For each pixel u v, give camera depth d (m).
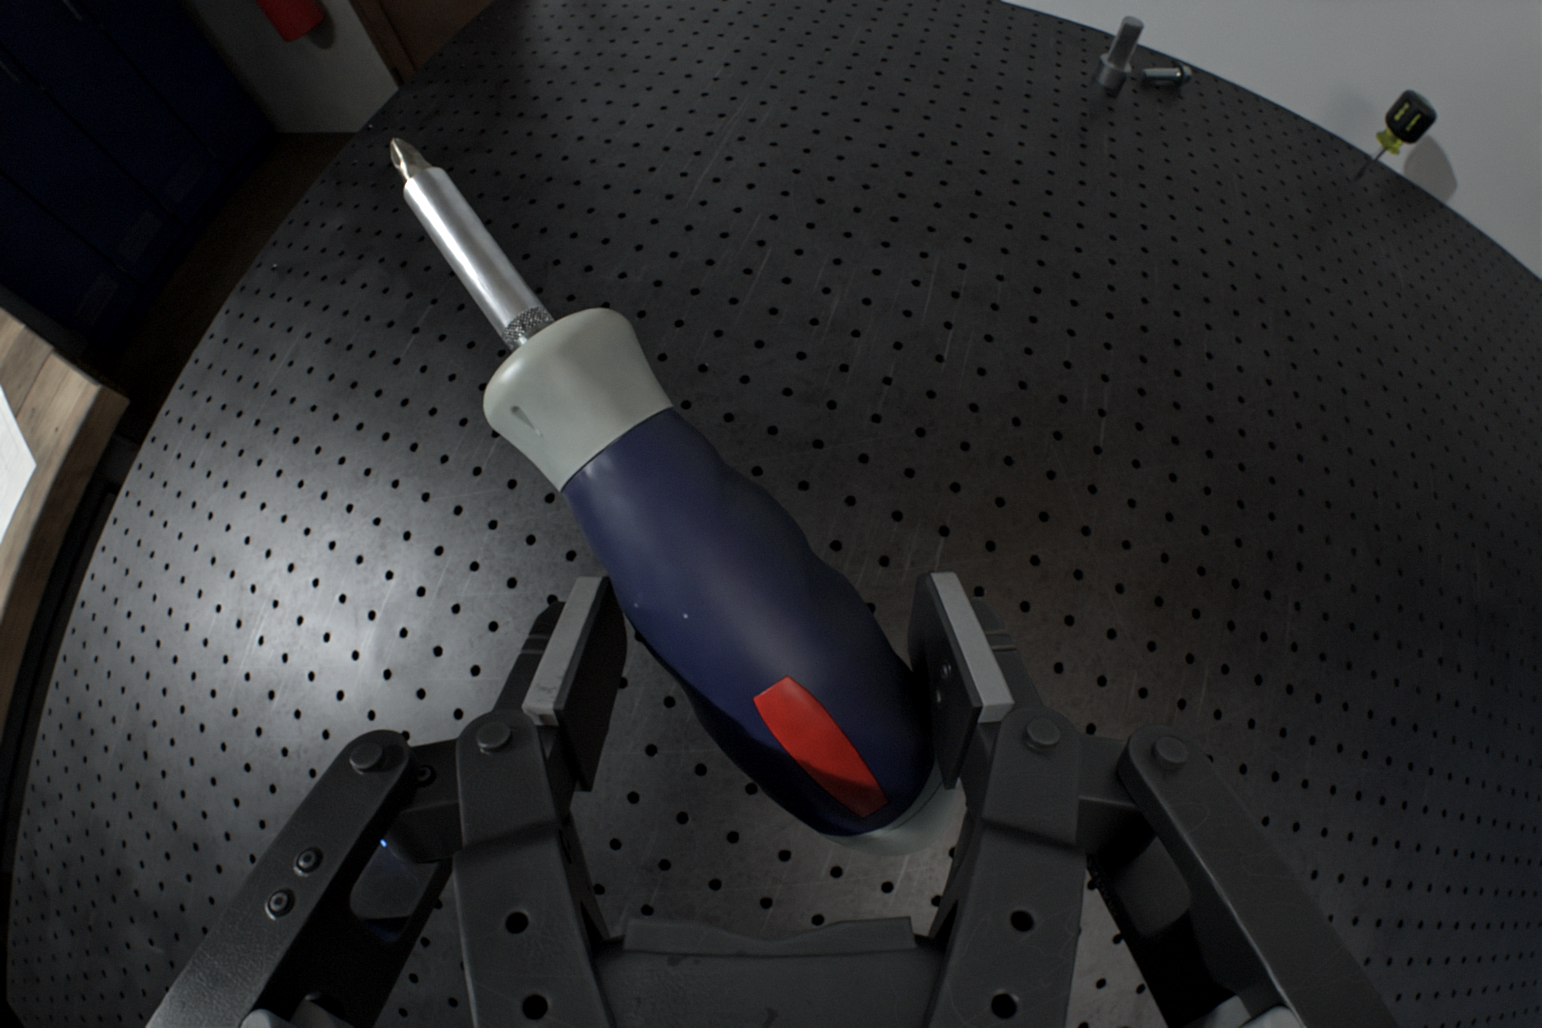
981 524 0.286
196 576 0.300
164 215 1.471
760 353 0.325
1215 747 0.240
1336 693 0.240
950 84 0.405
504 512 0.302
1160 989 0.053
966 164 0.371
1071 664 0.261
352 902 0.065
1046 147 0.377
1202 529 0.283
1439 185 0.357
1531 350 0.306
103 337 1.402
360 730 0.266
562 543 0.295
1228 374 0.308
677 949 0.051
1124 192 0.360
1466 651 0.234
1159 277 0.333
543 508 0.302
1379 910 0.193
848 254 0.346
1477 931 0.168
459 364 0.336
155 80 1.198
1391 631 0.247
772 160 0.378
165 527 0.316
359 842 0.058
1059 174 0.366
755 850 0.242
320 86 1.547
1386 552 0.263
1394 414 0.292
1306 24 0.322
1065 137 0.381
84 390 0.356
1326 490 0.279
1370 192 0.368
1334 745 0.231
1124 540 0.281
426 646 0.280
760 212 0.361
